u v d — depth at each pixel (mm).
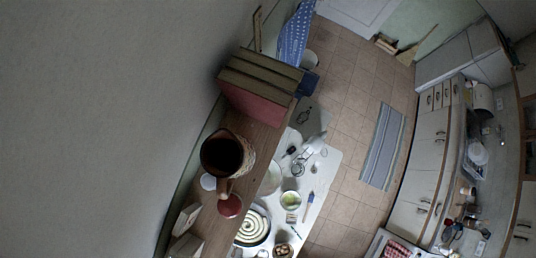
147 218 281
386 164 1835
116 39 106
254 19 366
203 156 294
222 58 334
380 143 1869
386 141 1874
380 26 1728
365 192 1794
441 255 890
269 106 324
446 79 1396
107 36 95
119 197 186
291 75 329
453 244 882
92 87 103
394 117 1919
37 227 58
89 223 132
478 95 1017
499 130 810
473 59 925
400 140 1879
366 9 1630
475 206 836
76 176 108
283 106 292
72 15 56
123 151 174
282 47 918
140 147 206
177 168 350
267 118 426
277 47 777
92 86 103
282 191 1066
